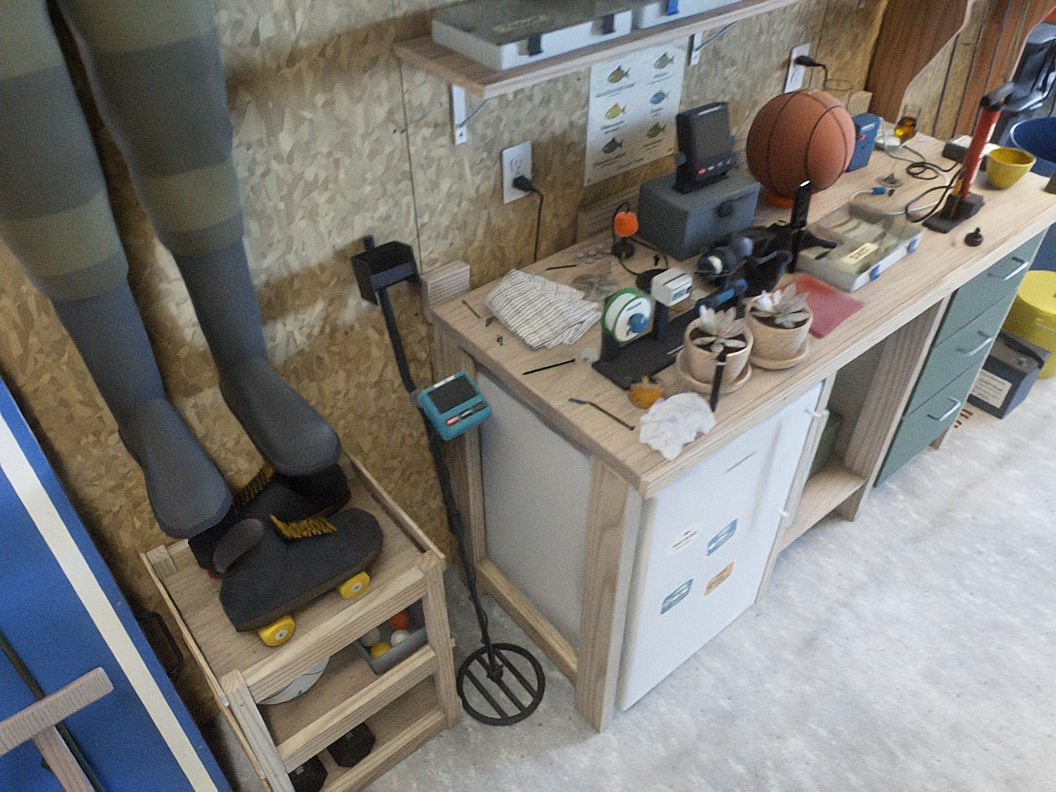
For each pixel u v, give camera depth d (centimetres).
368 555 144.5
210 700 185.9
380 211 145.3
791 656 202.4
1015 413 268.5
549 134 161.8
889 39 218.4
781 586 218.0
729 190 171.0
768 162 179.7
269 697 151.9
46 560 117.4
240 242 118.3
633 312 135.4
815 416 158.8
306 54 121.8
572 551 171.0
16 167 93.2
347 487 155.9
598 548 148.0
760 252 161.9
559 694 195.2
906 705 192.5
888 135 217.1
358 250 146.7
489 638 190.2
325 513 152.7
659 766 182.1
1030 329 270.7
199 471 116.2
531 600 201.2
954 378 220.1
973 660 201.2
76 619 122.8
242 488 158.6
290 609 138.1
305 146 129.5
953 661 201.0
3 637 116.0
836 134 174.4
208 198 109.3
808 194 173.9
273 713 160.7
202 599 149.0
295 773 169.3
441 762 183.1
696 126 162.6
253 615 134.2
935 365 202.3
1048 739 186.1
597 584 154.7
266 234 133.2
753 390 141.6
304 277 142.3
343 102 129.7
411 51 126.7
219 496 117.2
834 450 233.0
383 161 140.3
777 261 160.1
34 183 94.8
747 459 154.5
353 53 126.5
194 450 118.6
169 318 130.0
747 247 148.0
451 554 218.6
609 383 143.3
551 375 145.1
